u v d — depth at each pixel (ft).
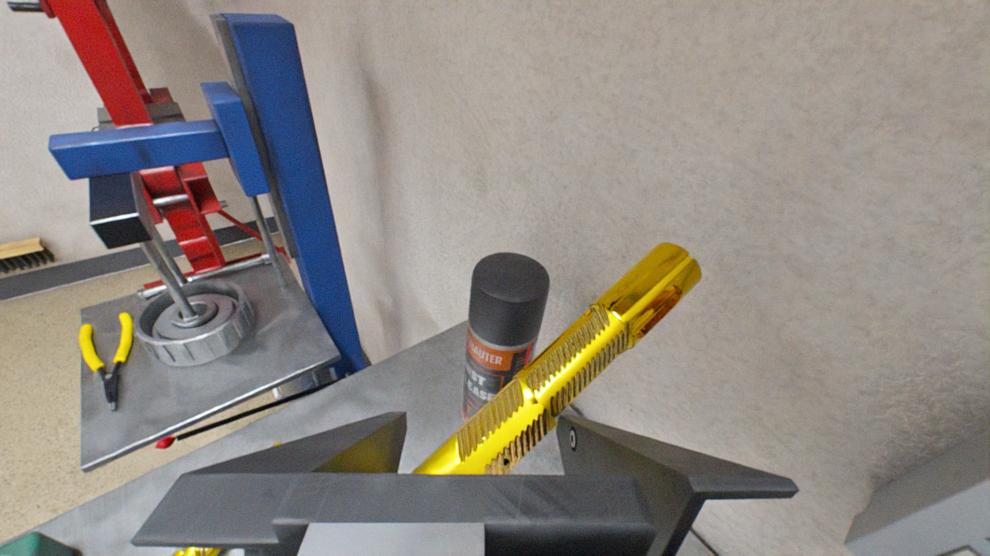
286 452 0.242
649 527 0.174
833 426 0.776
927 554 0.585
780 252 0.744
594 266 1.148
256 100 1.609
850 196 0.635
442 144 1.596
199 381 1.921
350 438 0.294
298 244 2.089
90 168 1.440
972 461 0.554
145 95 4.137
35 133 4.456
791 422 0.841
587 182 1.060
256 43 1.506
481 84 1.271
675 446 0.305
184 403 1.827
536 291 0.936
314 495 0.170
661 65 0.800
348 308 2.570
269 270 2.595
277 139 1.740
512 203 1.359
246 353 2.076
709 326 0.918
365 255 3.139
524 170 1.249
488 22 1.149
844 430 0.763
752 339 0.846
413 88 1.626
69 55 4.292
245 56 1.507
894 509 0.629
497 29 1.130
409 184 1.989
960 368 0.601
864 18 0.555
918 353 0.635
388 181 2.202
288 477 0.192
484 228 1.561
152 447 3.902
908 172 0.573
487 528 0.168
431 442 1.283
